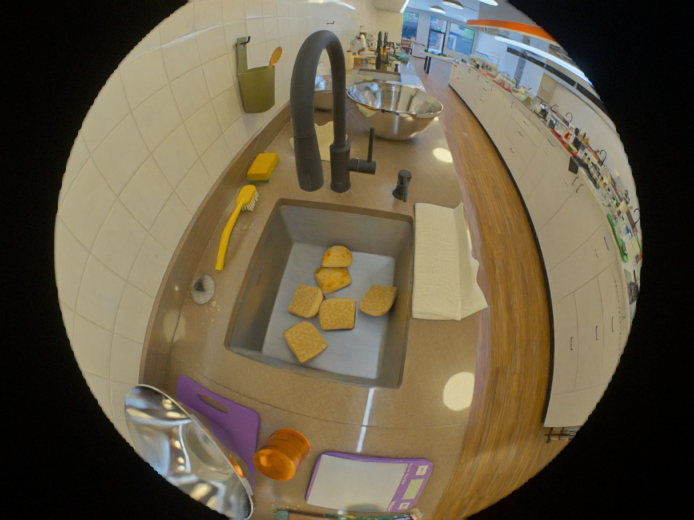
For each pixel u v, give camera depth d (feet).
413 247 1.529
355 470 0.713
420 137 2.335
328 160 2.008
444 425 0.887
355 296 2.080
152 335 0.890
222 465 0.626
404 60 5.647
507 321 3.976
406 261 1.744
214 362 1.069
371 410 0.977
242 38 0.987
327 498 0.568
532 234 5.320
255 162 1.860
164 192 1.002
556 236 3.934
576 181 2.912
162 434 0.541
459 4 4.032
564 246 3.557
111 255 0.613
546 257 4.338
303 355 1.604
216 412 0.864
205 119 1.169
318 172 0.872
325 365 1.736
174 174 1.054
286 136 2.303
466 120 9.291
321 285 2.031
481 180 6.463
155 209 0.950
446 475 0.650
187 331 1.153
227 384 1.005
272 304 1.971
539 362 3.283
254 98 1.446
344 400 1.010
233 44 0.987
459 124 8.831
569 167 3.045
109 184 0.520
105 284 0.557
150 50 0.300
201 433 0.744
